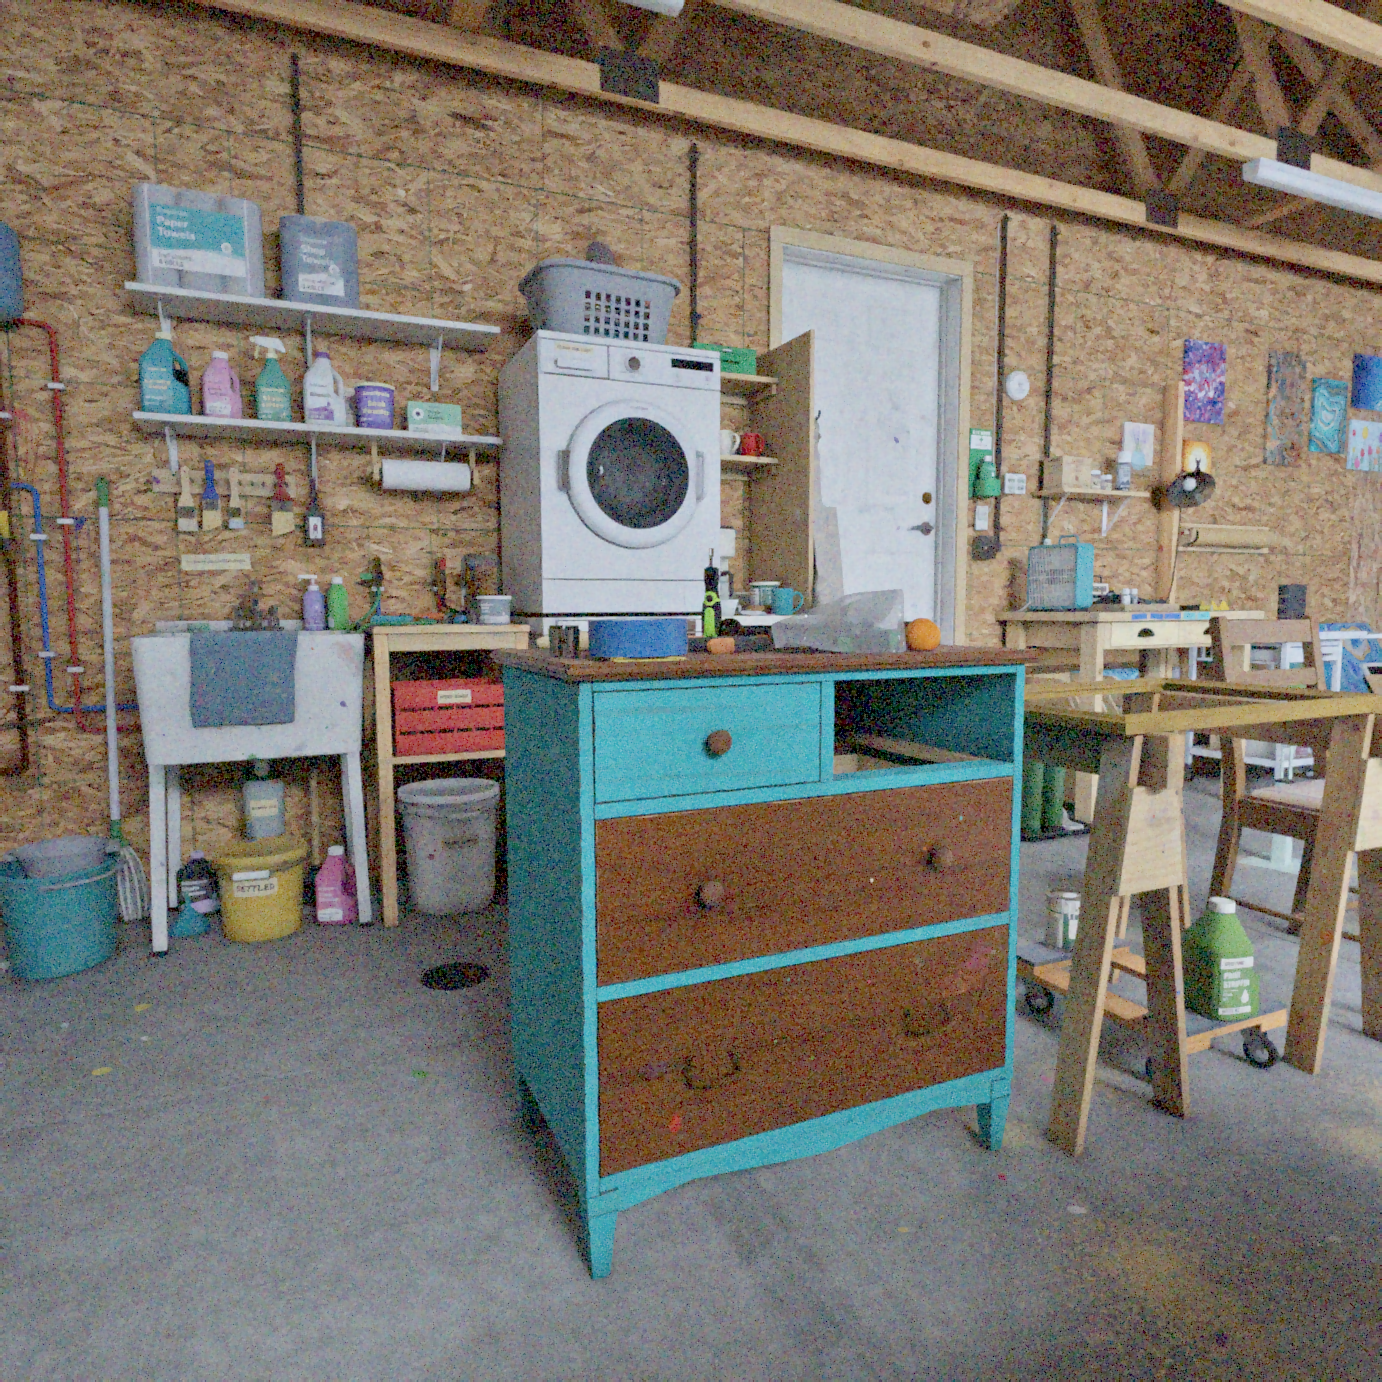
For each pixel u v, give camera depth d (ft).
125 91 8.967
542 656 4.385
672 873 4.094
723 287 11.765
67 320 8.924
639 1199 4.175
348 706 8.445
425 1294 4.059
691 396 9.492
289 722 8.254
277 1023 6.715
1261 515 16.473
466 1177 4.891
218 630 9.627
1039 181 12.913
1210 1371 3.632
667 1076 4.168
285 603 9.936
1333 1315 3.915
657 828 4.045
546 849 4.432
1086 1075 5.024
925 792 4.652
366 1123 5.408
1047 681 13.590
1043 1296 4.030
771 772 4.264
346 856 10.415
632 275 9.373
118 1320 3.920
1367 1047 6.273
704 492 9.325
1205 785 15.341
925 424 13.706
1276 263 16.088
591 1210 4.071
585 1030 3.981
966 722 5.209
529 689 4.605
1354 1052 6.205
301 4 8.949
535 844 4.627
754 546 12.099
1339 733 5.982
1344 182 12.511
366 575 9.903
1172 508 15.141
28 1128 5.393
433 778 10.748
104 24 8.853
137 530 9.310
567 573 9.098
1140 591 15.356
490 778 10.524
